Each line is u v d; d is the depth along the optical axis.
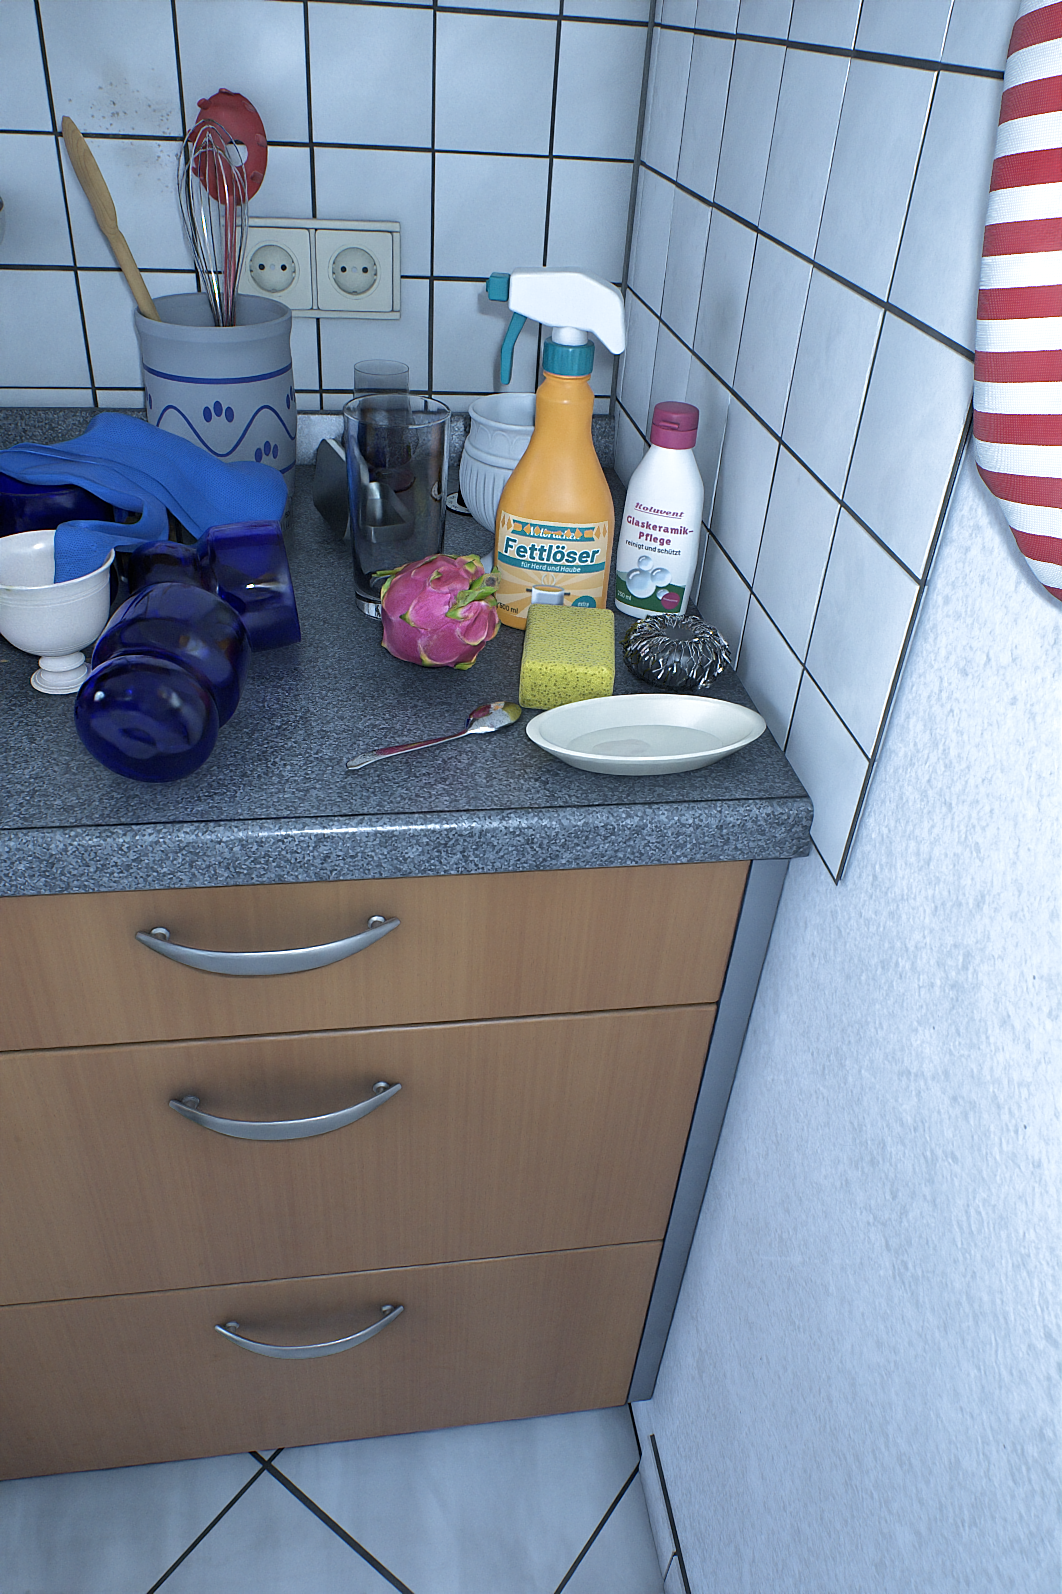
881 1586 0.626
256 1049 0.741
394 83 0.918
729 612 0.801
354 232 0.970
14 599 0.653
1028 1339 0.478
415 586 0.698
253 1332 0.940
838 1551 0.684
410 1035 0.756
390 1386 1.028
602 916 0.719
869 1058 0.621
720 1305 0.900
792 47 0.652
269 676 0.748
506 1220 0.900
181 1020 0.715
